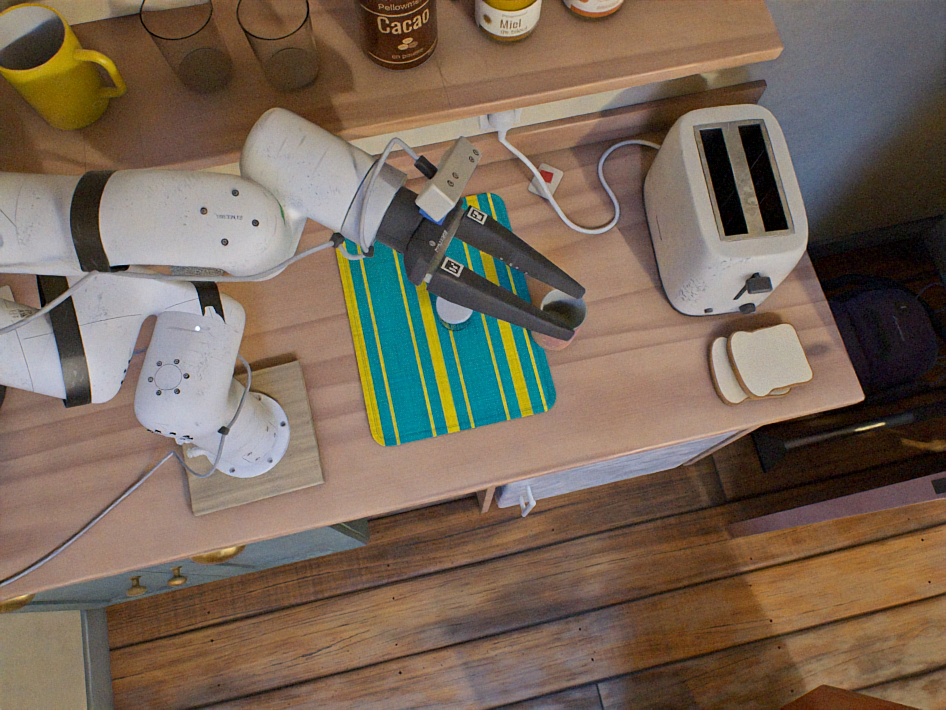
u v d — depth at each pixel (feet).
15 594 3.458
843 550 6.298
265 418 3.375
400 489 3.613
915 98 4.664
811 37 3.807
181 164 2.544
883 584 6.213
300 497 3.597
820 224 6.384
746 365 3.727
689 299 3.696
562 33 2.709
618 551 6.271
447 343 3.826
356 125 2.586
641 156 4.176
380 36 2.491
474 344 3.825
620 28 2.718
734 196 3.449
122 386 3.753
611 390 3.771
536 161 4.160
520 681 5.964
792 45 3.835
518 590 6.171
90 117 2.547
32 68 2.277
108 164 2.531
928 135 5.211
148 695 5.910
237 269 1.954
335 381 3.771
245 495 3.544
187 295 2.714
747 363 3.730
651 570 6.228
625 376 3.793
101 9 2.673
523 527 6.323
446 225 2.189
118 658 5.989
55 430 3.684
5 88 2.617
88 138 2.561
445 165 2.013
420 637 6.056
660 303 3.914
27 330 2.445
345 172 2.074
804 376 3.724
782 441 6.441
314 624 6.077
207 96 2.615
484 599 6.149
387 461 3.653
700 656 6.048
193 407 2.660
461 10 2.735
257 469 3.548
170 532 3.543
